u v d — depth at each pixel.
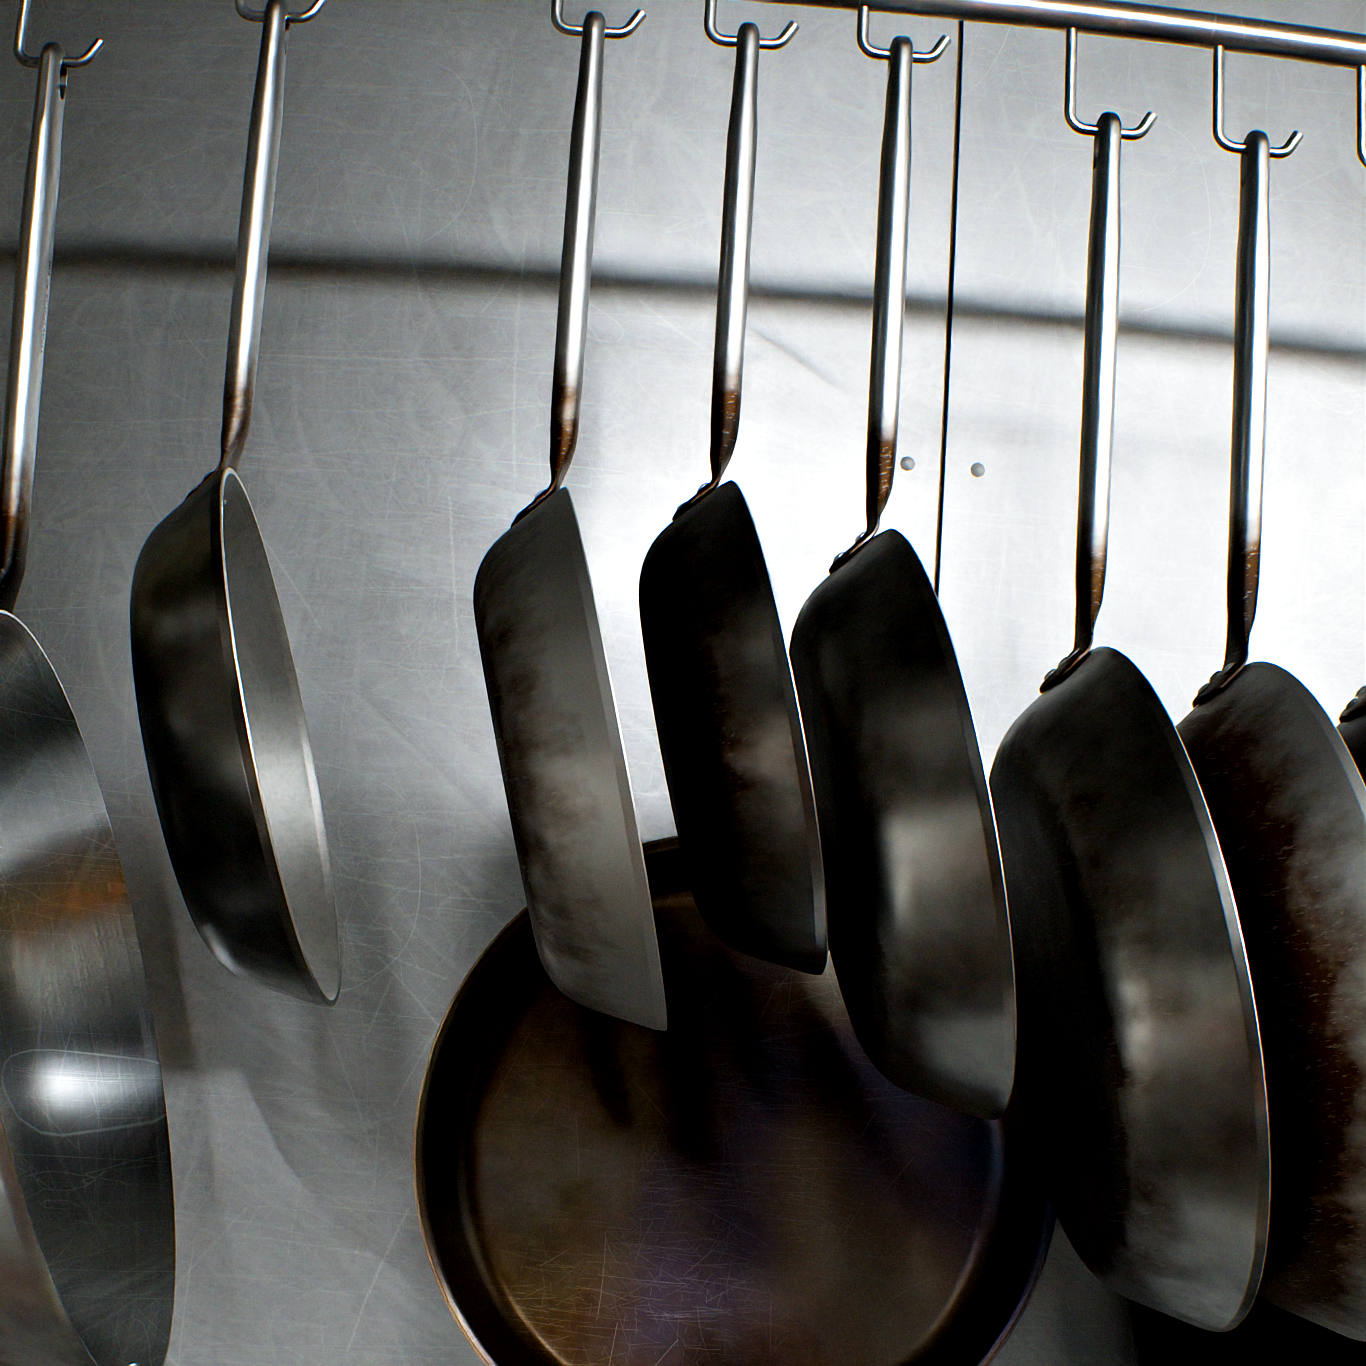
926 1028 0.862
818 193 1.201
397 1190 1.210
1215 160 1.200
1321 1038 0.812
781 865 0.858
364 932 1.208
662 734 0.950
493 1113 1.176
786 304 1.202
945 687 0.819
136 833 1.207
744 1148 1.174
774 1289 1.165
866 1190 1.172
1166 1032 0.809
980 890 0.819
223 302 1.203
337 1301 1.211
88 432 1.204
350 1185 1.210
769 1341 1.161
